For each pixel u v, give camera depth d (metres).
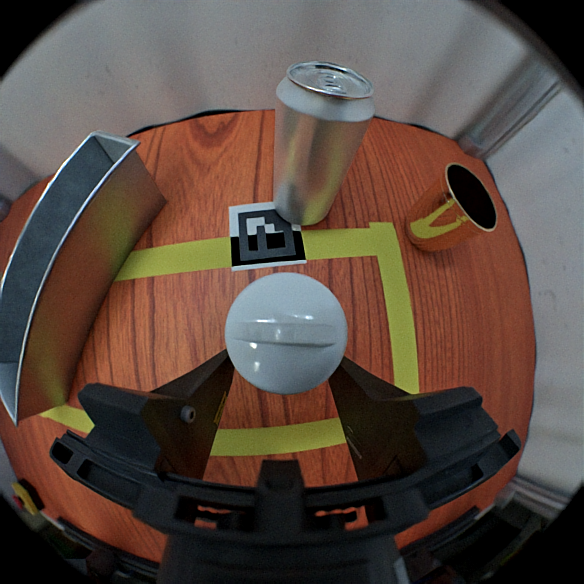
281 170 0.156
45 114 0.114
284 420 0.192
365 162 0.264
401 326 0.220
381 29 0.130
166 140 0.253
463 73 0.156
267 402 0.195
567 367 0.141
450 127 0.284
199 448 0.067
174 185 0.236
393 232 0.243
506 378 0.215
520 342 0.230
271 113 0.274
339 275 0.226
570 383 0.122
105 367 0.185
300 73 0.091
